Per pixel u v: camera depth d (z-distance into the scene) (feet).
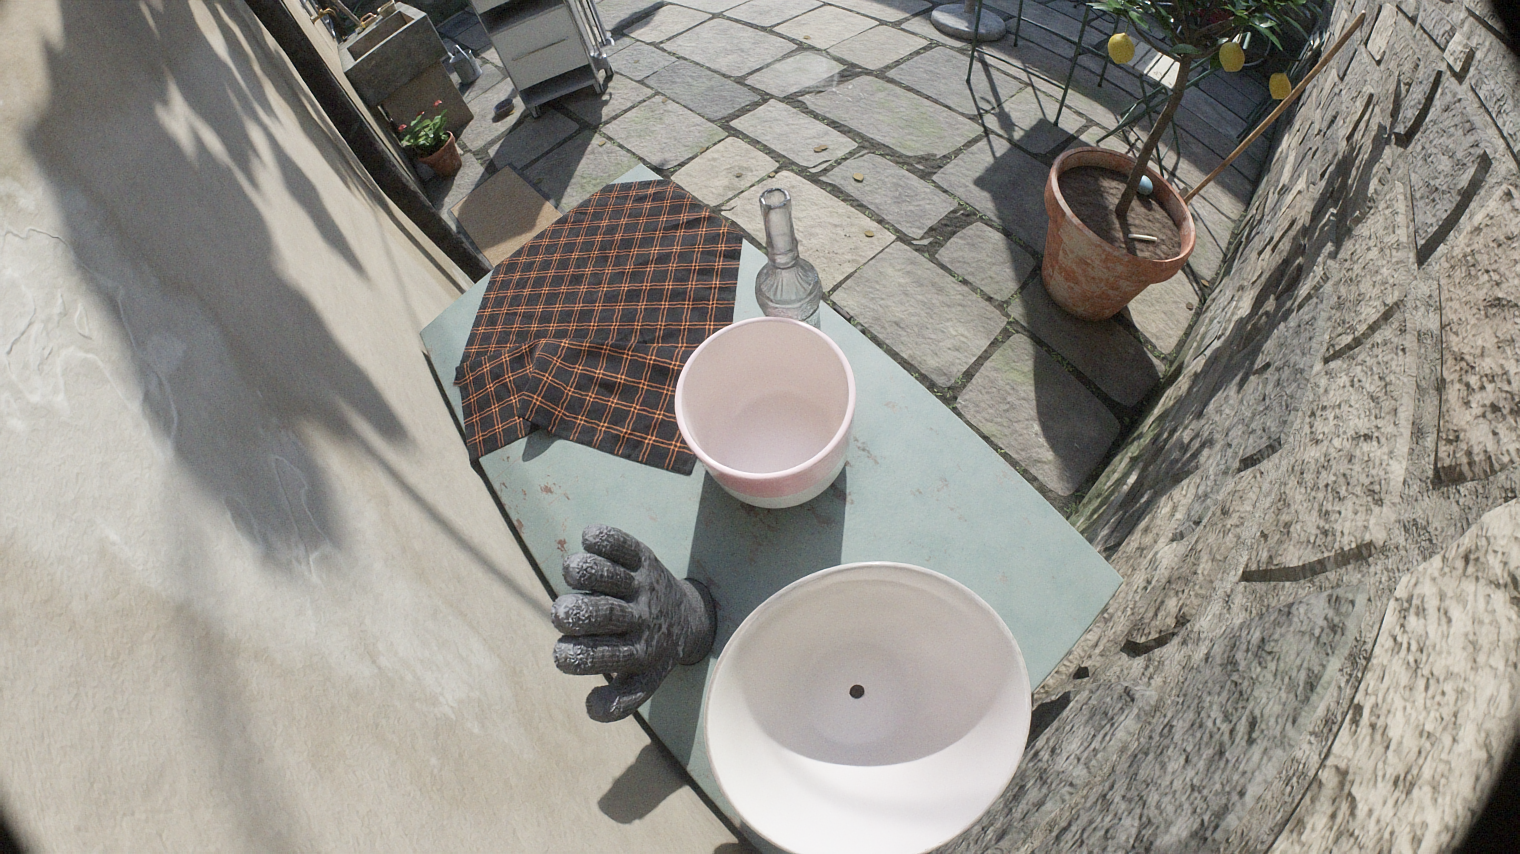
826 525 1.553
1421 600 0.268
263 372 0.882
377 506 1.055
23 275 0.201
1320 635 0.524
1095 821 0.739
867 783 1.019
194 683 0.317
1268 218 3.385
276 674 0.464
